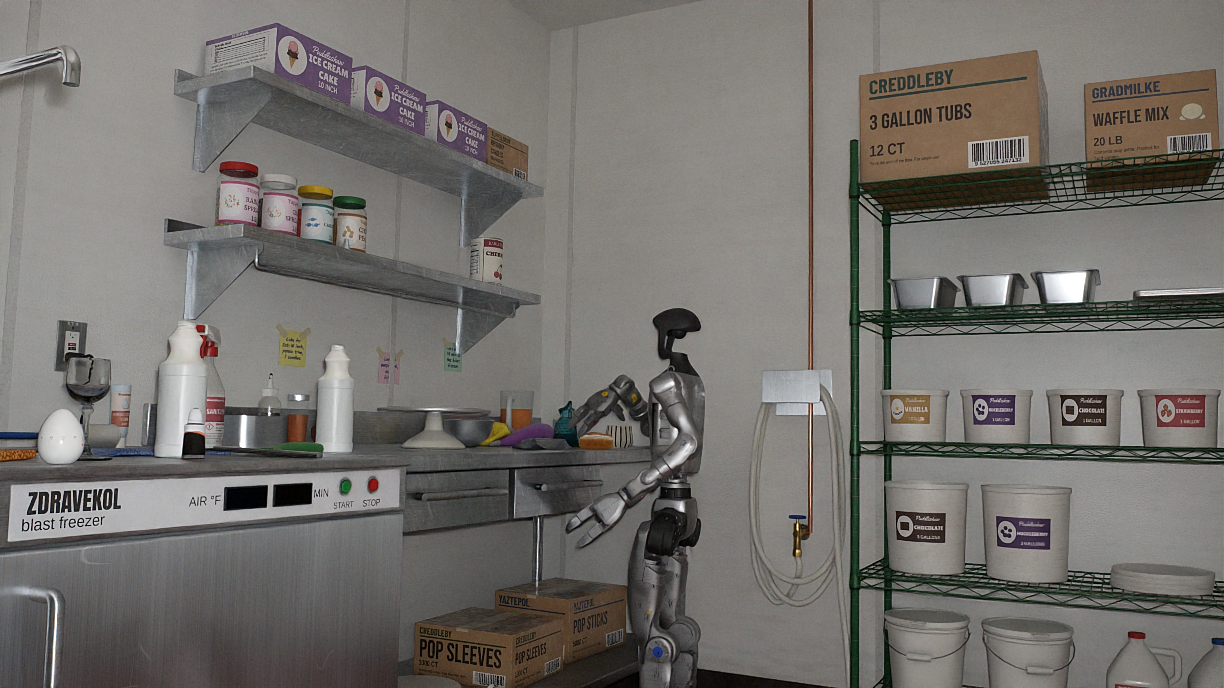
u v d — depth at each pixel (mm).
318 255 2477
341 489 1707
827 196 3416
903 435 2865
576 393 3818
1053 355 3030
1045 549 2660
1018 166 2693
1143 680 2524
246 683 1511
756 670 3383
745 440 3477
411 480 2133
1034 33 3139
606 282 3799
